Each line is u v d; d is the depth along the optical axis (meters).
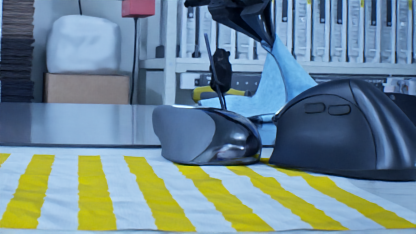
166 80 2.403
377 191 0.425
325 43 2.579
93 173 0.479
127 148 0.642
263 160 0.565
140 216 0.332
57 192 0.403
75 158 0.555
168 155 0.547
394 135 0.468
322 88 0.511
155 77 3.254
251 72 2.428
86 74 2.569
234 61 2.442
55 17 3.188
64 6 3.195
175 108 0.567
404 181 0.464
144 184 0.429
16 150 0.602
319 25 2.595
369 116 0.481
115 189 0.410
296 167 0.501
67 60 2.572
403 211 0.354
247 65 2.450
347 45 2.627
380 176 0.462
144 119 0.956
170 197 0.396
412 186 0.443
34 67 3.170
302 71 1.011
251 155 0.527
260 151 0.537
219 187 0.430
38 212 0.342
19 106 1.172
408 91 1.015
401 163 0.458
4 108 1.106
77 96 2.556
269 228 0.319
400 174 0.458
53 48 2.634
